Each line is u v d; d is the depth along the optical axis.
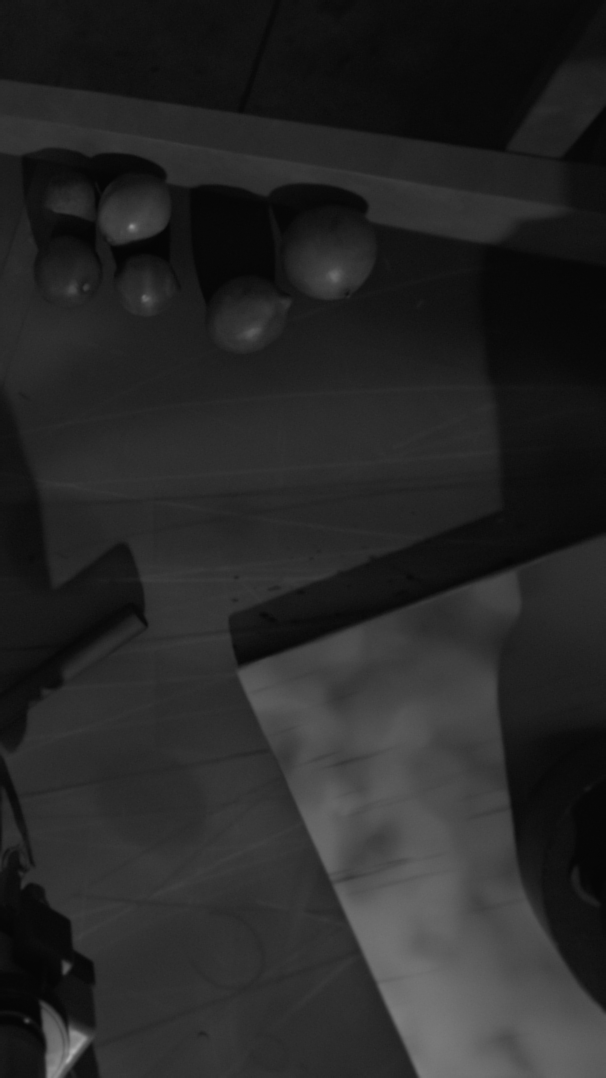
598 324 0.440
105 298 0.558
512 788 0.436
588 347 0.442
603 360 0.439
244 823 0.508
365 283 0.490
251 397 0.516
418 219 0.462
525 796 0.434
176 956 0.523
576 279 0.445
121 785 0.542
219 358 0.525
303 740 0.481
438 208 0.439
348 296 0.461
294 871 0.495
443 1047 0.445
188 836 0.522
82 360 0.564
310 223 0.454
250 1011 0.503
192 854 0.521
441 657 0.453
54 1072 0.393
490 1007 0.437
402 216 0.466
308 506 0.500
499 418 0.459
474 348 0.465
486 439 0.461
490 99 1.072
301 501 0.502
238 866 0.509
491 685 0.442
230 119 0.459
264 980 0.500
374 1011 0.474
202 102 1.231
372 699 0.466
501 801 0.438
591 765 0.398
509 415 0.457
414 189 0.426
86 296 0.531
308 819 0.478
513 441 0.455
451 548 0.467
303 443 0.502
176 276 0.515
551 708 0.430
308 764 0.479
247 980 0.504
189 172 0.510
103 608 0.551
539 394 0.451
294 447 0.504
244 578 0.514
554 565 0.432
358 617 0.486
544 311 0.451
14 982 0.393
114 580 0.549
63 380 0.569
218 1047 0.510
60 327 0.571
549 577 0.433
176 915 0.524
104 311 0.558
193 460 0.530
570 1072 0.421
